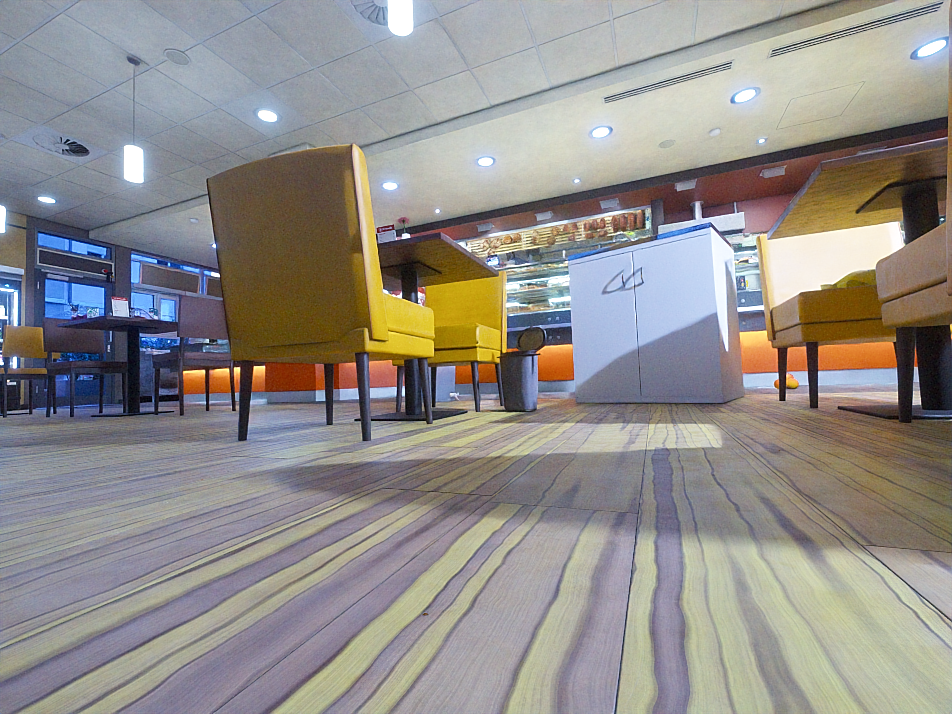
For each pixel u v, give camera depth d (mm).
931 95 4396
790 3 3365
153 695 235
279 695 231
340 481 741
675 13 3415
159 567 407
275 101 4269
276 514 563
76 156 5108
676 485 623
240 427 1394
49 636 297
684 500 549
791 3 3366
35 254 6751
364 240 1235
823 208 1498
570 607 306
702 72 3910
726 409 1779
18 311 6105
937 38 3620
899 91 4309
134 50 3560
